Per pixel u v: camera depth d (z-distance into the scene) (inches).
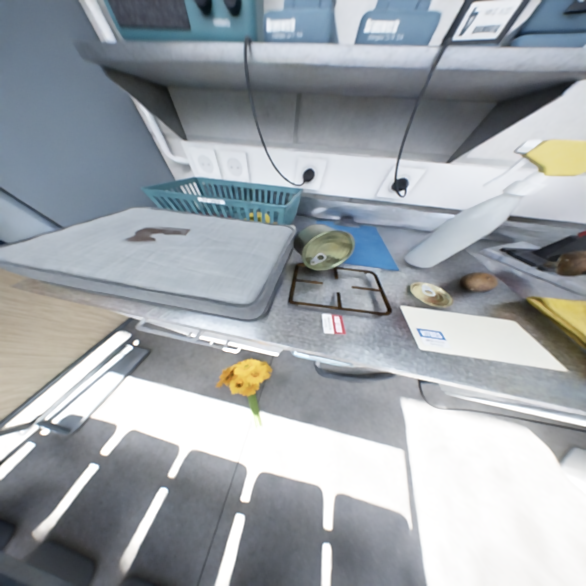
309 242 9.76
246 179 18.25
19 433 25.51
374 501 22.79
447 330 9.38
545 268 13.73
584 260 8.63
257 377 28.05
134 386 31.26
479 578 19.08
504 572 19.45
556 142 7.05
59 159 12.32
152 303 9.19
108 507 21.14
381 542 20.44
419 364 7.81
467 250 17.56
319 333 8.75
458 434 28.81
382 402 31.75
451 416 30.73
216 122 15.59
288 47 7.76
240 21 8.76
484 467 25.94
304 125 14.46
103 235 9.43
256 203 12.61
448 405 32.05
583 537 21.61
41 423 26.38
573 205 14.52
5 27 9.15
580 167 7.22
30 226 13.50
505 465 26.25
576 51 6.48
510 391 7.14
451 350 8.44
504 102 10.79
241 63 8.49
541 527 22.00
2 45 9.22
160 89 13.61
